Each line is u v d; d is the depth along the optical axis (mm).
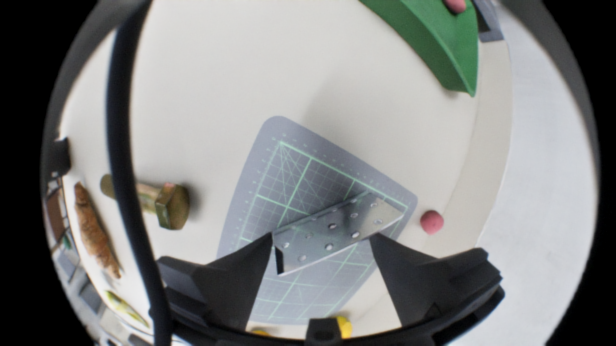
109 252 68
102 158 62
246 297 69
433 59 130
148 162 93
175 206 89
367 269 206
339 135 143
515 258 89
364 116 146
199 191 118
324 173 146
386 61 136
